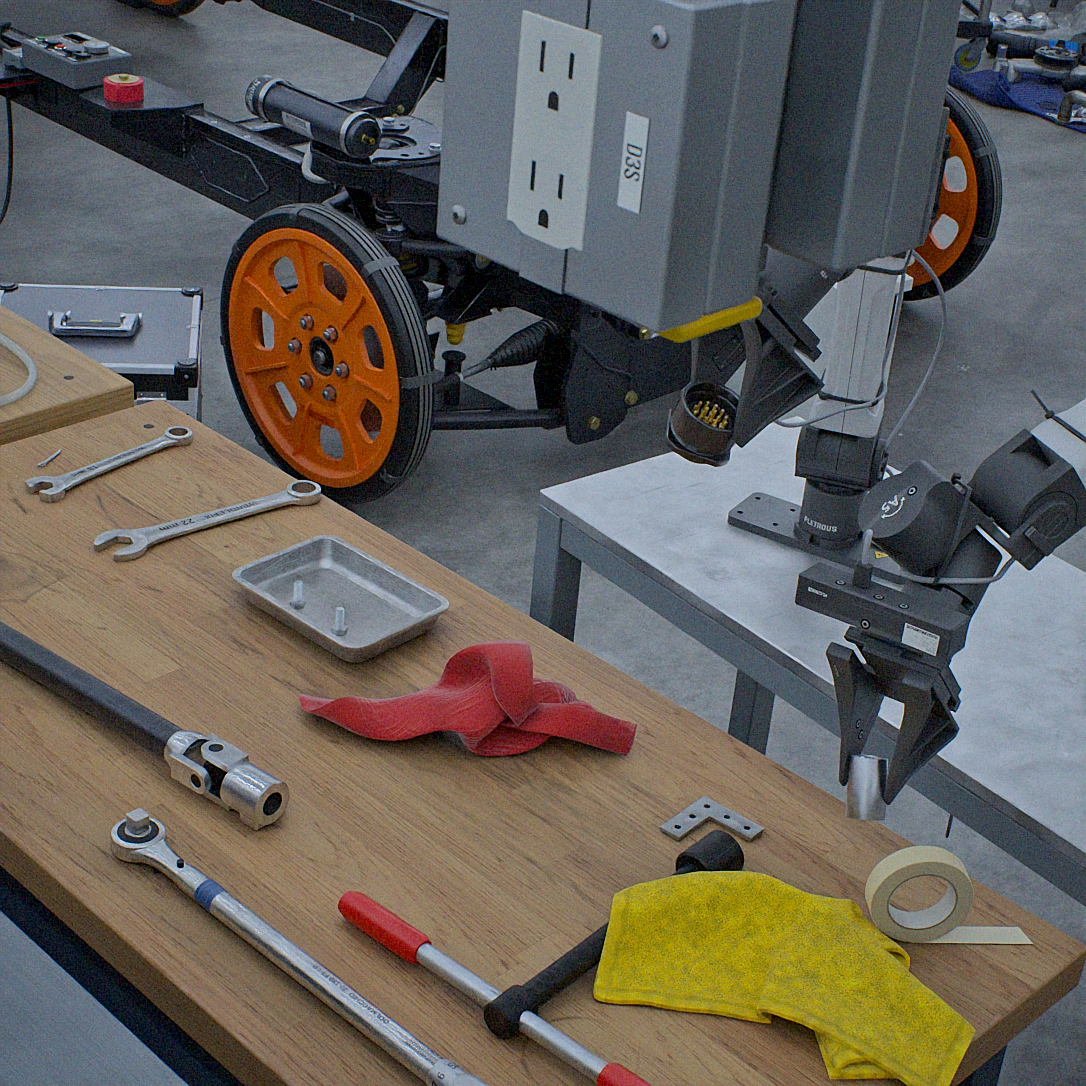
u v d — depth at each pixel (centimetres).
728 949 143.5
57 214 505.0
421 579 189.2
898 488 145.3
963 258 476.6
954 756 166.5
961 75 678.9
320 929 143.6
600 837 155.9
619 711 171.9
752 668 183.7
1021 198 580.6
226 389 421.2
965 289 510.2
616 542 195.2
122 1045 131.8
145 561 188.0
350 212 400.4
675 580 189.3
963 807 166.2
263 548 192.0
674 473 209.2
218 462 207.2
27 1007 134.2
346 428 368.3
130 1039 132.3
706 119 59.0
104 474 202.8
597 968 142.3
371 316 353.2
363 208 391.6
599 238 62.1
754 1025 138.4
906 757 147.8
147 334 351.3
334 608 182.4
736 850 150.6
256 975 138.8
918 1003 138.6
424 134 378.4
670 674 335.8
